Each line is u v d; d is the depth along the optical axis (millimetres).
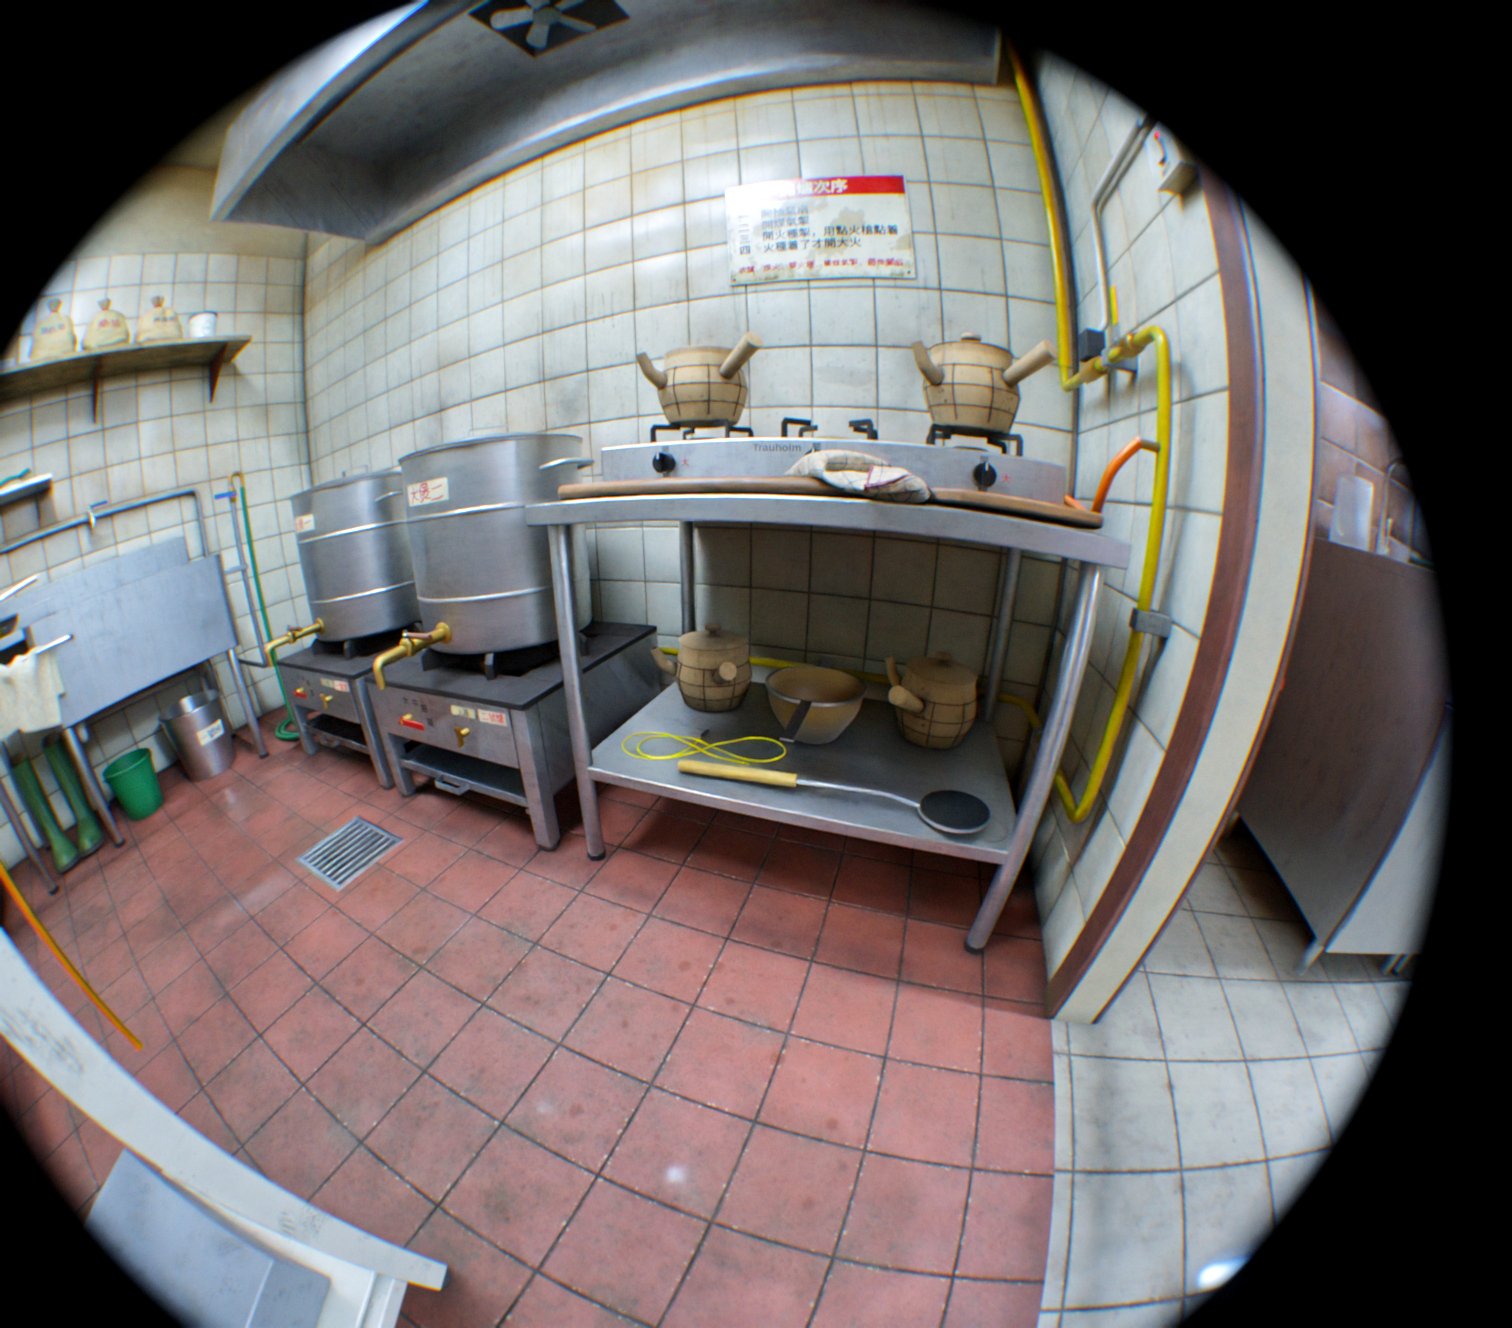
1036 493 583
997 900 706
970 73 380
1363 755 394
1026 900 856
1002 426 650
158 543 1231
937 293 775
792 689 1100
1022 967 717
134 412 950
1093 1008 569
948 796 804
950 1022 651
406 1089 567
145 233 585
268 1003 651
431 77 579
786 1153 505
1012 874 678
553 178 905
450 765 1217
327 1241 205
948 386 644
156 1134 120
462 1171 469
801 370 986
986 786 840
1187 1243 211
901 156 616
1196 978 579
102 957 615
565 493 753
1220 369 267
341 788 1308
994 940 782
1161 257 291
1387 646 324
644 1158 508
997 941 779
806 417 1035
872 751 975
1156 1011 556
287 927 821
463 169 936
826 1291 332
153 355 852
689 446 771
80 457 811
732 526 1227
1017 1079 537
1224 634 337
